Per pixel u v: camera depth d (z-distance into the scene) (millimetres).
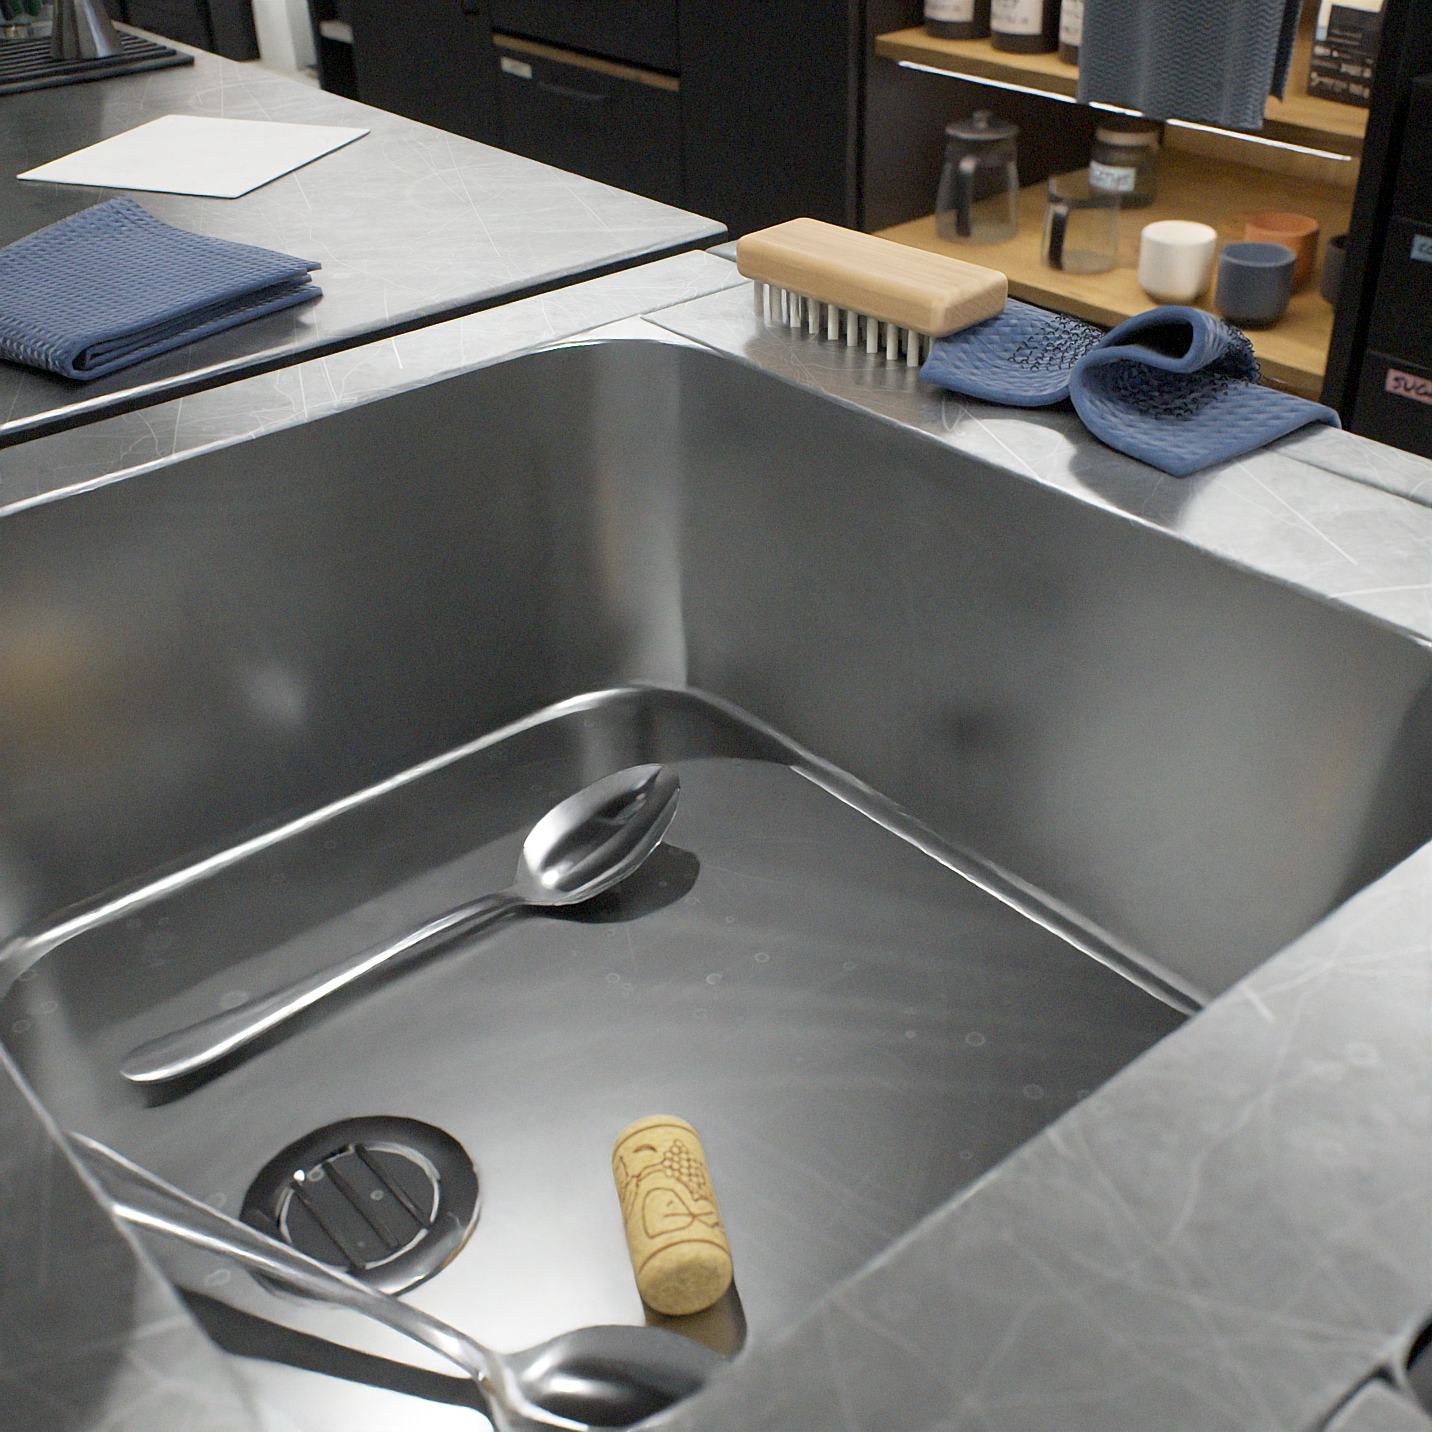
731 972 482
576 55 2387
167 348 555
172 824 520
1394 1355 229
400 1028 466
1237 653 425
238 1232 384
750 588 567
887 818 540
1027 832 499
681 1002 472
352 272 618
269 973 486
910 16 2013
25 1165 261
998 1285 239
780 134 2127
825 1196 413
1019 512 466
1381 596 401
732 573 572
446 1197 414
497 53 2531
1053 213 1902
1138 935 477
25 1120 269
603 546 586
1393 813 400
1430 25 1515
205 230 665
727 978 480
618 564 589
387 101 2822
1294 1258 241
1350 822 412
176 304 559
